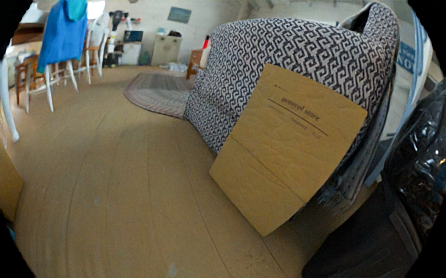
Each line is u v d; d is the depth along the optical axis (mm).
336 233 256
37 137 213
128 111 698
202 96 646
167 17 2495
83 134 408
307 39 230
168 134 627
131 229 233
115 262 141
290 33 258
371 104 167
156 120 704
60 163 242
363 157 260
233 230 321
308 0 1343
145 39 2646
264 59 352
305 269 198
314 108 254
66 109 481
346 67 182
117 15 1401
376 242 62
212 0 2564
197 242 267
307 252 265
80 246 115
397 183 70
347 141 197
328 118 230
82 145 362
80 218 172
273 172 322
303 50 253
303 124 275
